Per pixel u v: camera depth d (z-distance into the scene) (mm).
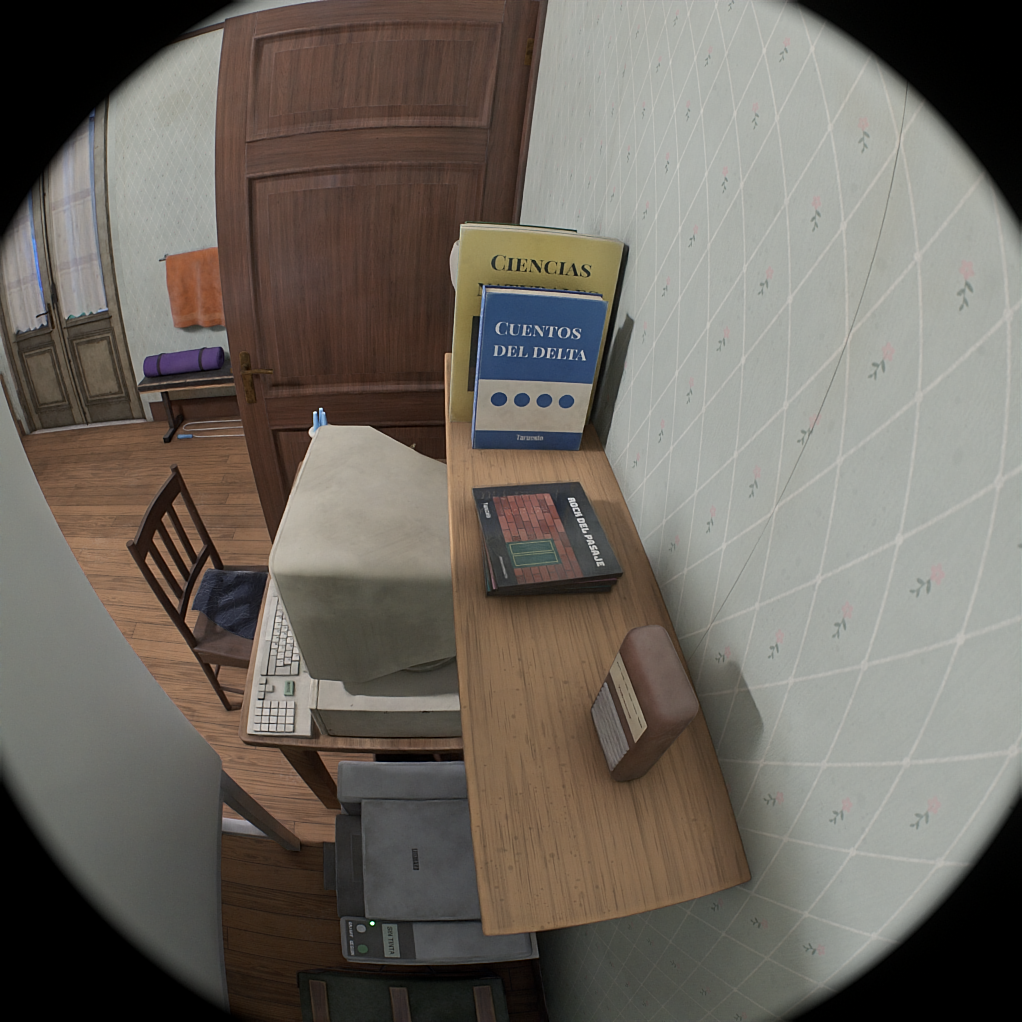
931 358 184
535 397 634
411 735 991
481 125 1227
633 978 466
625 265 595
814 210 252
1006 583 142
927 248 169
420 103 1153
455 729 987
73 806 355
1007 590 141
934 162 143
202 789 750
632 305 583
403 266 1513
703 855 318
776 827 288
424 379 1811
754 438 357
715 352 406
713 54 306
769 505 341
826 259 252
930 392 189
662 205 473
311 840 1381
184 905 523
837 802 233
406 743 993
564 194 863
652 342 534
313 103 1080
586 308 561
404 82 1094
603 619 492
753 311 343
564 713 413
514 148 1296
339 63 1004
